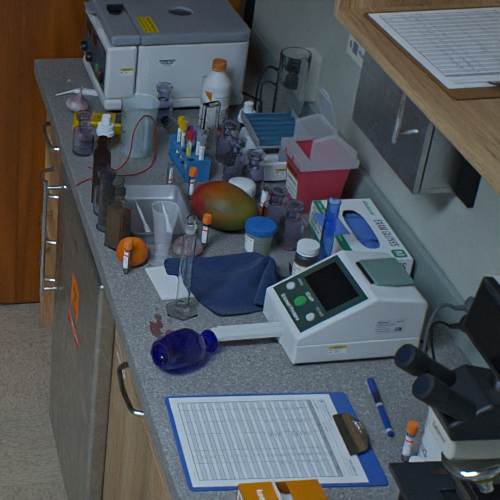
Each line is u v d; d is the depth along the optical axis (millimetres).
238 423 2039
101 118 2947
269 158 2744
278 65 3151
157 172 2785
